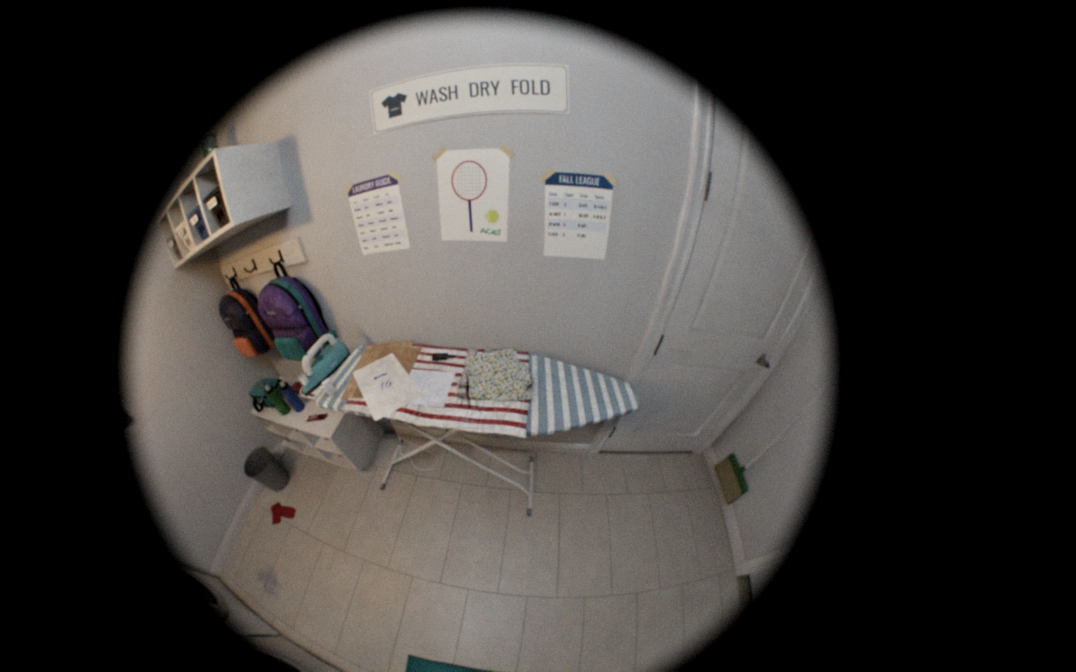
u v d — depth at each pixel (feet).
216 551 2.542
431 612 2.771
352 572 3.192
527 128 1.621
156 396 1.949
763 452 2.487
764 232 1.466
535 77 1.232
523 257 2.549
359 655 2.018
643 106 1.174
